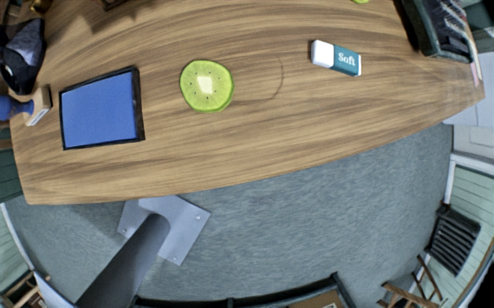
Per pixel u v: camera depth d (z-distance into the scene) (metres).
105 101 0.161
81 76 0.173
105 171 0.182
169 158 0.175
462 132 0.592
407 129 0.151
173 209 0.939
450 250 0.450
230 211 0.930
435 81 0.136
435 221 0.827
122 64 0.168
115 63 0.168
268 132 0.166
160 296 1.053
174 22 0.160
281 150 0.167
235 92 0.164
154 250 0.710
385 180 0.848
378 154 0.837
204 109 0.158
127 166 0.179
